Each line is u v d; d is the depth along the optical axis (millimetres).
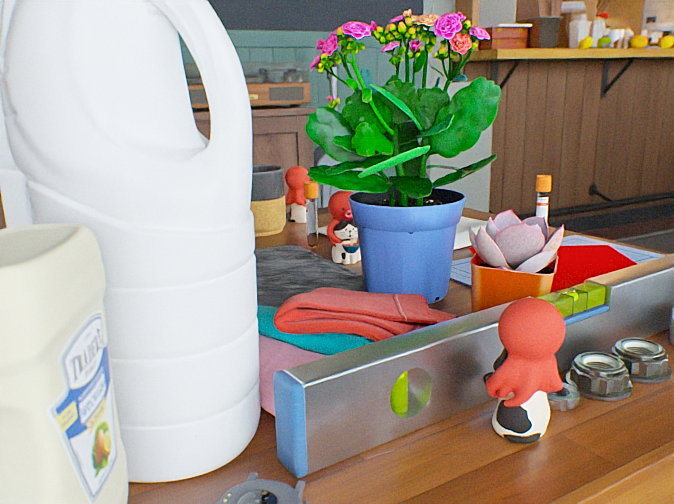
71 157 271
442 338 358
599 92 3671
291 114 2021
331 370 322
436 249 535
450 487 311
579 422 366
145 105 283
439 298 557
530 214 3403
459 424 366
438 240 532
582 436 352
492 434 355
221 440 320
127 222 278
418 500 302
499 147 3421
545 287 454
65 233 228
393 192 608
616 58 3572
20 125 274
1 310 181
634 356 412
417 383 369
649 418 368
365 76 553
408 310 467
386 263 538
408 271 535
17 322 183
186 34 277
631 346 433
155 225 279
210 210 286
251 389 336
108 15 267
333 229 686
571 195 3757
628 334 463
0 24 285
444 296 564
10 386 189
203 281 292
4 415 193
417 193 518
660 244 3564
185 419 307
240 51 2320
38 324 187
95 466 225
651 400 388
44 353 192
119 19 270
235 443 328
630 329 463
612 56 3304
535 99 3461
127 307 287
